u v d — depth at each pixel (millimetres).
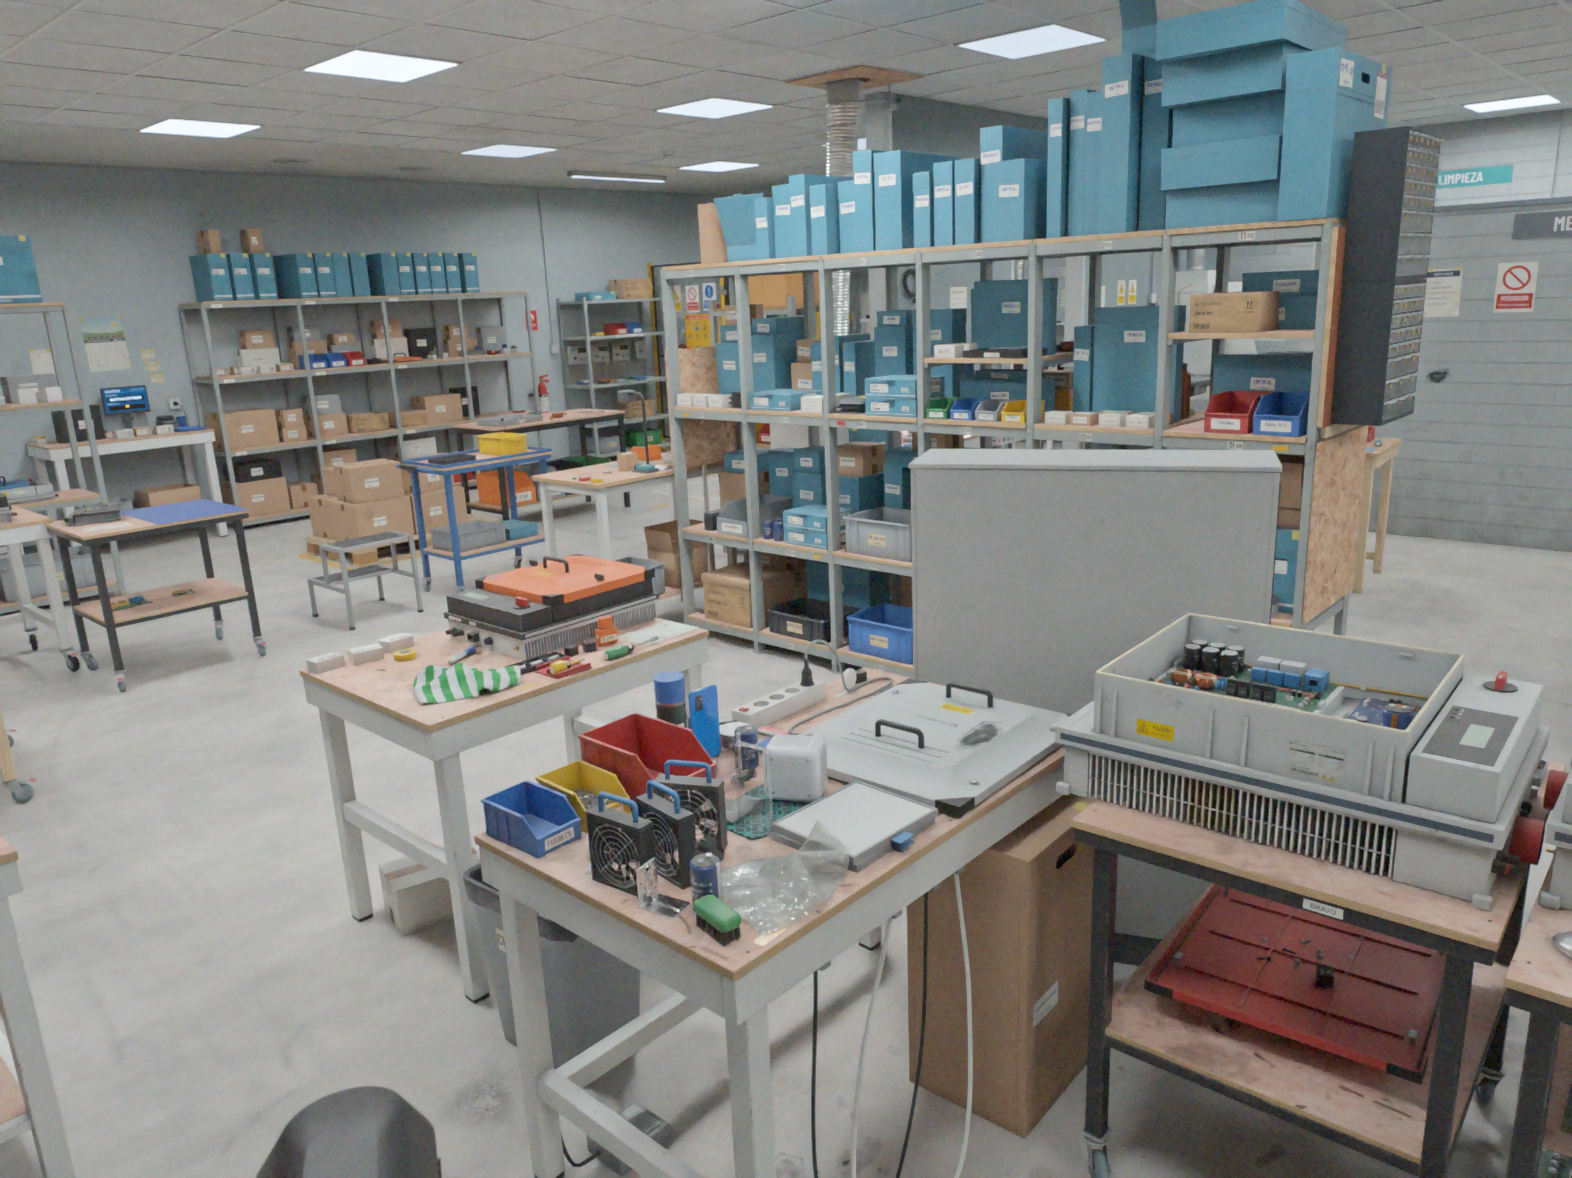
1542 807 2026
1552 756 4074
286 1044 2777
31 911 3465
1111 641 2743
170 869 3692
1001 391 4597
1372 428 6391
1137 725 2043
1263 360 3920
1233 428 3794
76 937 3306
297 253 9548
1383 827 1836
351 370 10011
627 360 12903
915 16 5171
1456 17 5691
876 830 1988
